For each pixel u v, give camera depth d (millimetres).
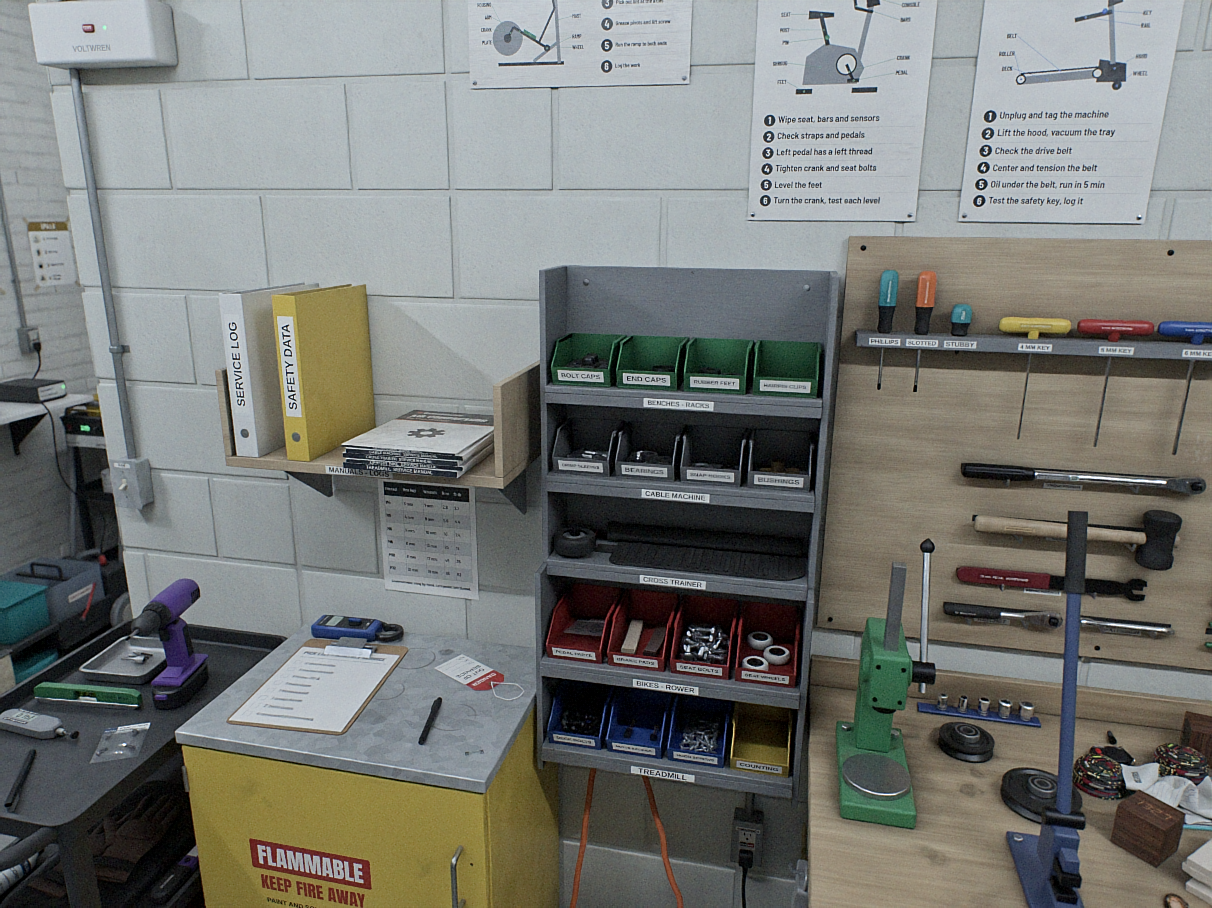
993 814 1316
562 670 1582
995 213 1403
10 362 3676
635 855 1916
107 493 3846
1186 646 1505
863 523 1578
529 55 1504
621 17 1453
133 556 2015
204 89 1665
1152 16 1284
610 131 1511
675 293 1548
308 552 1899
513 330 1652
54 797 1459
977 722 1555
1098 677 1571
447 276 1652
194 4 1623
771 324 1524
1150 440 1429
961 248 1417
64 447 3979
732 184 1488
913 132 1398
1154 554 1426
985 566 1548
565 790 1912
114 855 1690
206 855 1581
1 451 3663
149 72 1681
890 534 1572
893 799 1300
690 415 1603
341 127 1622
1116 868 1209
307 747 1469
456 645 1818
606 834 1919
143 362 1864
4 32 3544
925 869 1205
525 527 1759
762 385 1418
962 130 1385
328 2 1563
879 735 1409
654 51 1456
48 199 3799
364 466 1476
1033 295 1411
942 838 1265
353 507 1841
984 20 1334
